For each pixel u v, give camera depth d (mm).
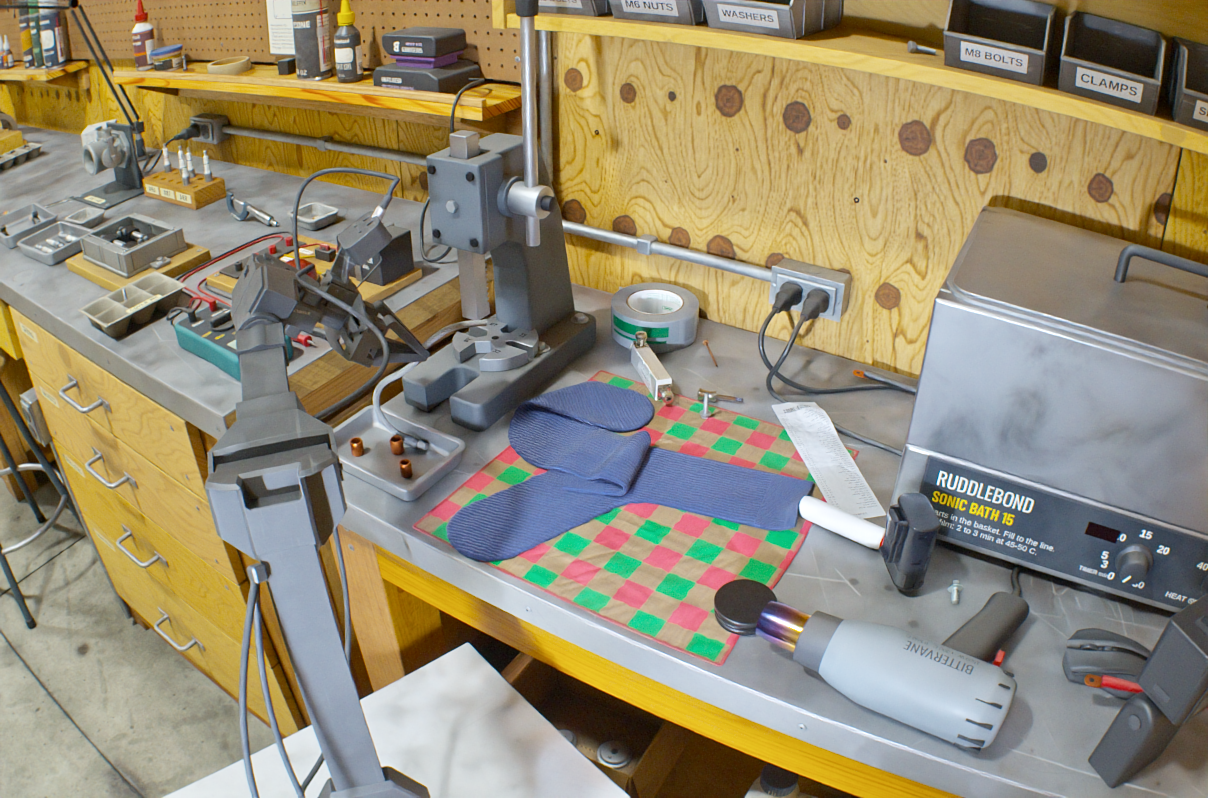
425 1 1289
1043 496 761
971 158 994
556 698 1400
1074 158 920
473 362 1113
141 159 1841
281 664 1256
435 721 862
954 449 797
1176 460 670
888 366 1182
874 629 681
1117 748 573
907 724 670
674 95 1174
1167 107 756
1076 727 643
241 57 1547
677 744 1235
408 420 1023
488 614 911
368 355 857
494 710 880
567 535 890
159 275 1194
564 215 1366
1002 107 943
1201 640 500
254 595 529
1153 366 652
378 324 886
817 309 1108
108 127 1618
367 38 1385
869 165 1072
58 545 1941
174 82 1536
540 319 1160
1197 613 523
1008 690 613
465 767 811
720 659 744
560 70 1250
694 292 1302
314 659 564
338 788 582
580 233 1334
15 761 1339
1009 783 606
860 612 791
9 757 1344
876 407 1099
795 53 857
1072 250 837
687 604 805
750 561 856
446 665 933
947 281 769
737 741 790
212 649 1384
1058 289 751
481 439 1037
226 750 1475
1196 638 502
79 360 1147
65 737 1426
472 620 935
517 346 1127
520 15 876
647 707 839
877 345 1178
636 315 1208
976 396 762
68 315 1147
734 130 1151
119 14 1770
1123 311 715
